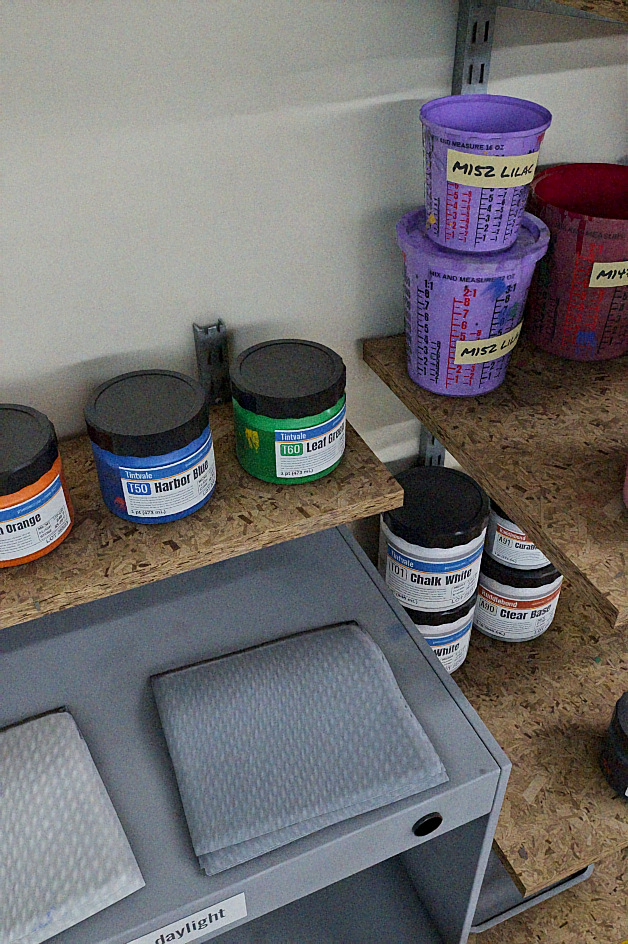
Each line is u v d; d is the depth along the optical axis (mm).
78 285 694
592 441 702
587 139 818
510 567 984
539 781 901
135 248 695
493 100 679
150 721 646
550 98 774
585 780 901
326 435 685
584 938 1070
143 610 733
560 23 734
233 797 587
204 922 560
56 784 589
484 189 636
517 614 1010
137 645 703
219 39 628
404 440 958
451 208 655
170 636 710
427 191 673
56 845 559
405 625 718
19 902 533
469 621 971
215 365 776
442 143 628
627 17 423
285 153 701
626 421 724
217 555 659
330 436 689
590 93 789
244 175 697
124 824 582
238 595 746
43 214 649
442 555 872
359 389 885
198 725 623
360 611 731
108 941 524
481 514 878
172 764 617
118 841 561
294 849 567
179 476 645
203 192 691
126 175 658
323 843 571
